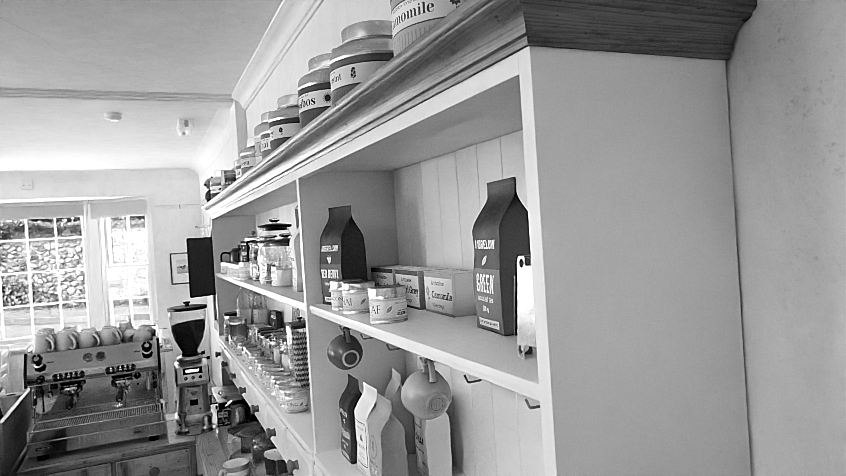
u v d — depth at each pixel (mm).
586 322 647
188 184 7678
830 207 640
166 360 6813
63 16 2492
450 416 1456
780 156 686
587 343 647
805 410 678
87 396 3094
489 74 700
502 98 835
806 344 672
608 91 665
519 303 796
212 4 2467
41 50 2887
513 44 639
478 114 941
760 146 708
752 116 715
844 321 634
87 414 3086
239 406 3261
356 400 1515
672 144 700
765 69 696
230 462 2544
